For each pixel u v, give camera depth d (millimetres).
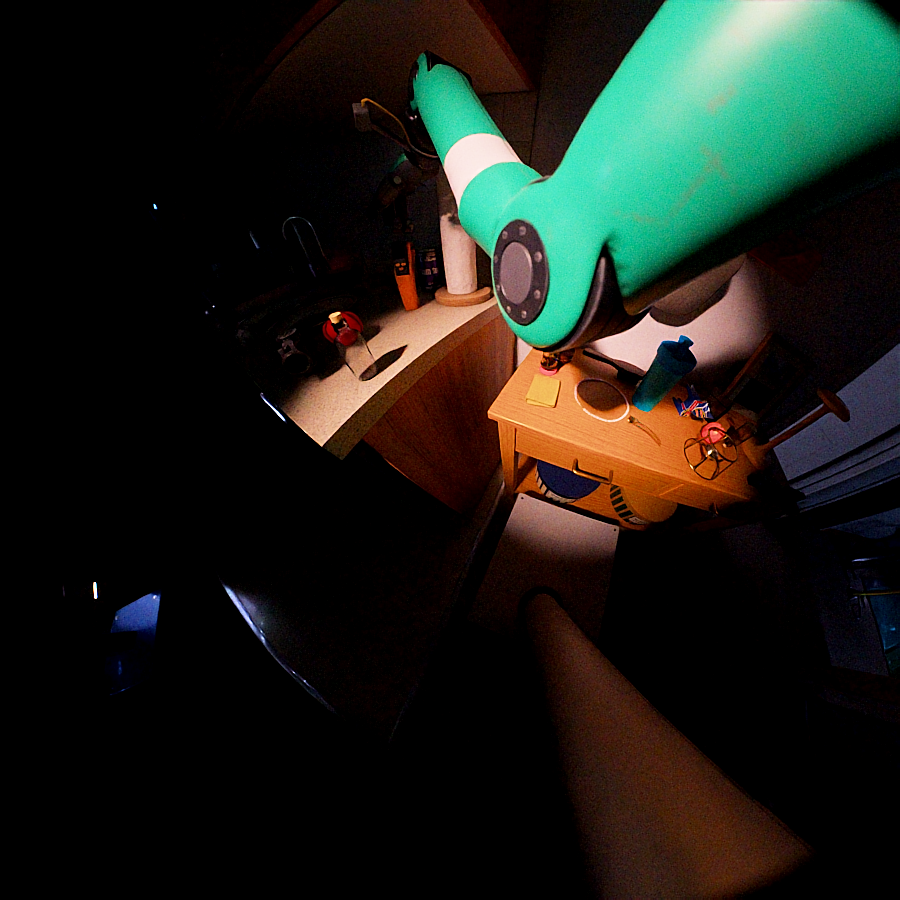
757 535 971
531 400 417
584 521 704
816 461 716
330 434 165
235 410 812
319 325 291
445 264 365
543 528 667
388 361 258
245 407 862
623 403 473
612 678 122
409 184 195
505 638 569
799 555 851
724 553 889
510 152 98
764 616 609
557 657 179
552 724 88
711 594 730
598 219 53
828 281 213
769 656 452
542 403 417
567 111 189
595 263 66
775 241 223
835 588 628
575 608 498
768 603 656
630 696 93
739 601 689
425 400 330
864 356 242
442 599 624
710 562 853
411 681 378
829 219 142
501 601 485
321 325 300
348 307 333
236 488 544
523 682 458
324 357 241
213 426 659
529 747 283
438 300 407
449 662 464
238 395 898
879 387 414
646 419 450
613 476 458
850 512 769
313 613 408
